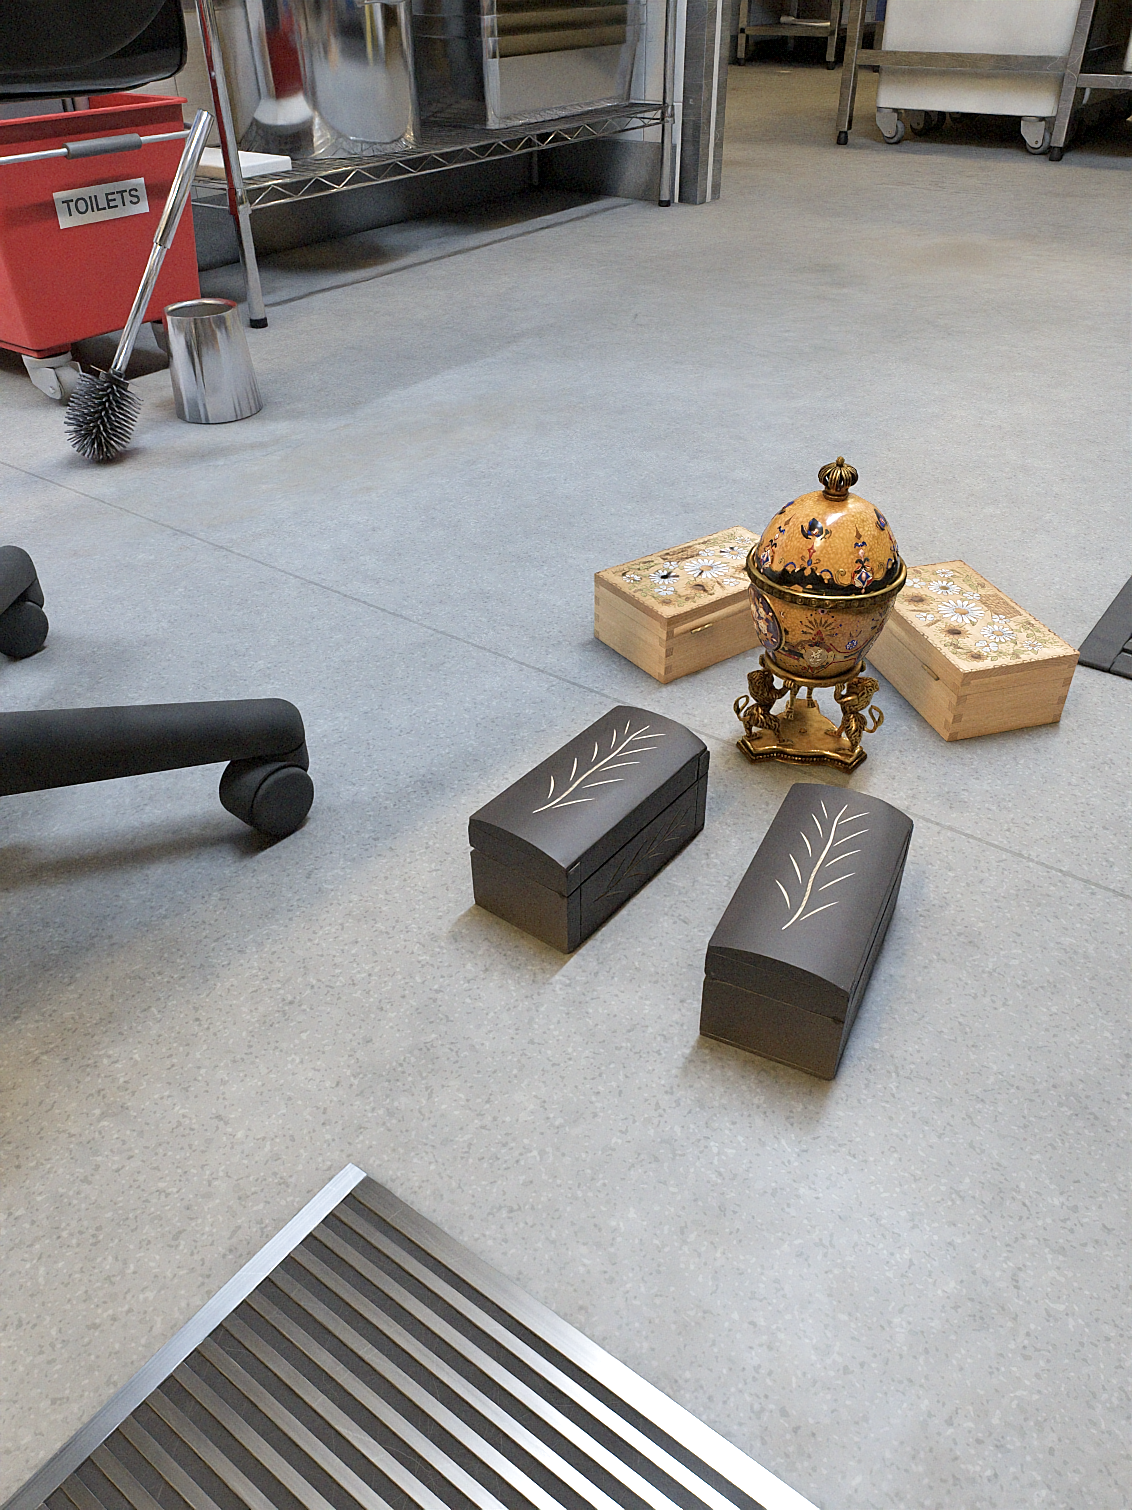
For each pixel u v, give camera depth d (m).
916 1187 0.527
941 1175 0.532
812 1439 0.439
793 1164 0.538
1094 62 2.956
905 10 3.027
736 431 1.348
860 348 1.615
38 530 1.147
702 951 0.653
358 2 1.735
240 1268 0.500
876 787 0.776
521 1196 0.526
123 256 1.437
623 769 0.674
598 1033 0.605
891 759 0.803
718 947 0.559
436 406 1.439
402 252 2.177
